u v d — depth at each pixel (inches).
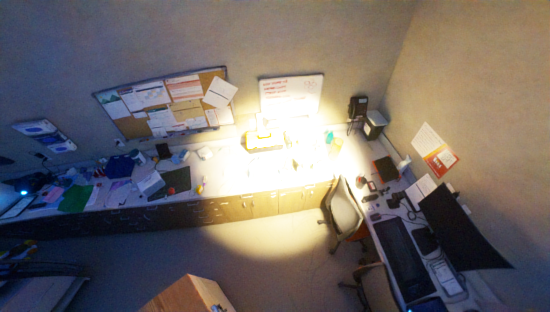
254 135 73.90
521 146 30.34
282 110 71.26
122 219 67.92
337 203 67.20
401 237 50.91
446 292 40.04
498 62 31.62
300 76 61.29
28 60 40.48
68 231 73.19
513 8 29.35
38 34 37.15
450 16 38.35
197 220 80.24
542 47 27.27
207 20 44.31
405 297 40.92
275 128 76.24
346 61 59.95
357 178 67.32
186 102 61.31
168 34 44.69
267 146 73.71
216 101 63.36
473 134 38.79
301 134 82.66
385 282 39.57
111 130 63.46
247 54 53.58
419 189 57.16
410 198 59.79
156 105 59.79
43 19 35.47
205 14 43.06
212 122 69.61
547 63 27.02
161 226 80.45
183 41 47.07
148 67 50.10
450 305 38.69
